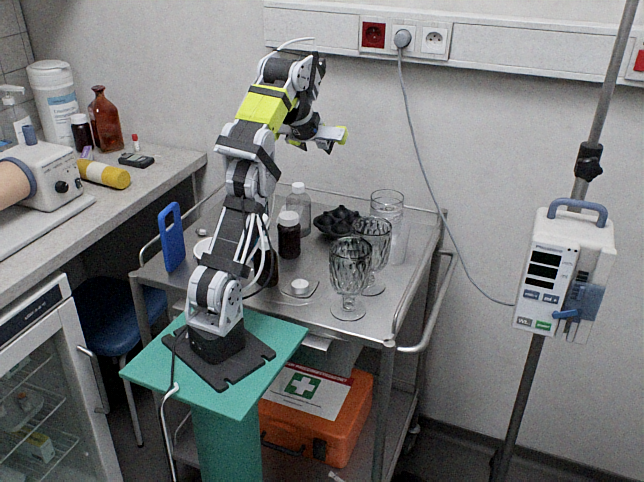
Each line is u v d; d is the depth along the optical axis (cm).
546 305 99.8
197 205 146.9
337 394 161.9
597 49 117.5
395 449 156.7
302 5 136.1
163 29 159.4
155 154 172.6
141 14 159.7
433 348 178.9
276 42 143.2
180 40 159.0
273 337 106.2
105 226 138.8
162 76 167.2
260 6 145.4
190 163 167.9
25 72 179.8
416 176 152.2
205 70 160.7
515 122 135.6
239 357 100.4
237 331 99.2
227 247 97.1
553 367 165.5
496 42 124.0
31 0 171.6
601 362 158.7
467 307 166.5
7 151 135.8
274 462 157.9
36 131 187.7
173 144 178.2
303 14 137.1
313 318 115.5
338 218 143.3
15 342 120.5
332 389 163.5
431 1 129.5
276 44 143.4
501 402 179.2
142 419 200.4
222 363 99.1
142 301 131.5
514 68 125.2
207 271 94.8
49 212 137.5
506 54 124.4
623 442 169.1
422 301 171.6
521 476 182.4
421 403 192.5
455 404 186.9
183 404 206.3
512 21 120.8
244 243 96.1
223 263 94.8
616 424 166.9
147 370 98.8
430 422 194.9
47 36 176.0
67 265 215.2
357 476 154.3
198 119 169.9
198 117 169.5
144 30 161.9
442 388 185.7
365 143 153.1
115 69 172.4
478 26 123.8
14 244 125.2
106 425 156.3
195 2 151.7
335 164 159.7
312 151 160.5
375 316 116.2
